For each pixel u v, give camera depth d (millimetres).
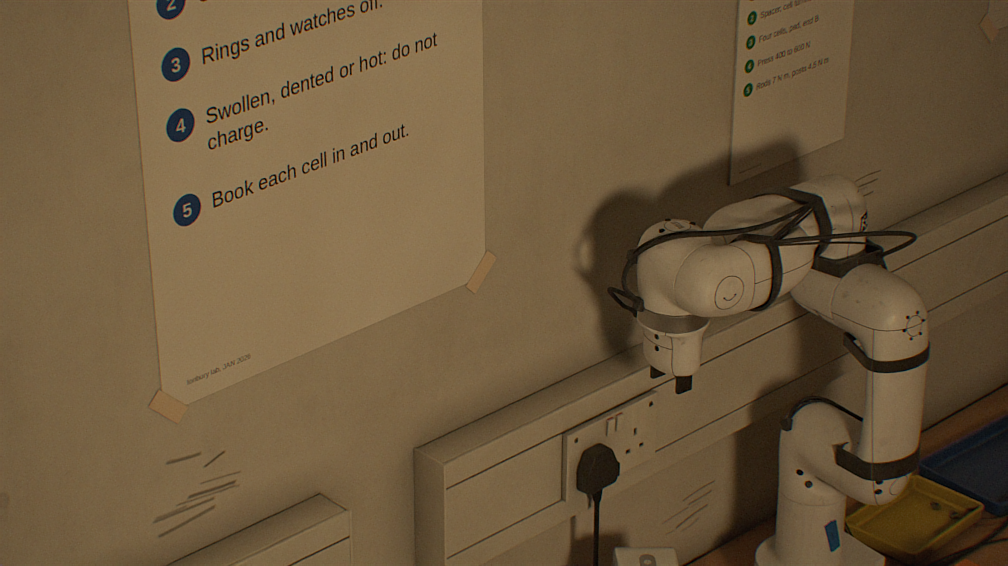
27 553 2097
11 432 2037
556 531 2648
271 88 2114
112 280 2059
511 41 2319
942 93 2907
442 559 2447
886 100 2825
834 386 2961
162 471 2181
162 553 2218
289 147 2155
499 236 2406
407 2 2199
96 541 2152
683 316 2355
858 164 2829
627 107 2482
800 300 2519
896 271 2880
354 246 2260
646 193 2555
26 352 2018
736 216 2389
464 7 2255
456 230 2356
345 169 2215
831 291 2471
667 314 2354
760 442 2884
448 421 2449
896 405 2462
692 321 2361
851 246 2479
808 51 2672
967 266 2997
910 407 2473
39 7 1906
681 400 2650
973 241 2987
